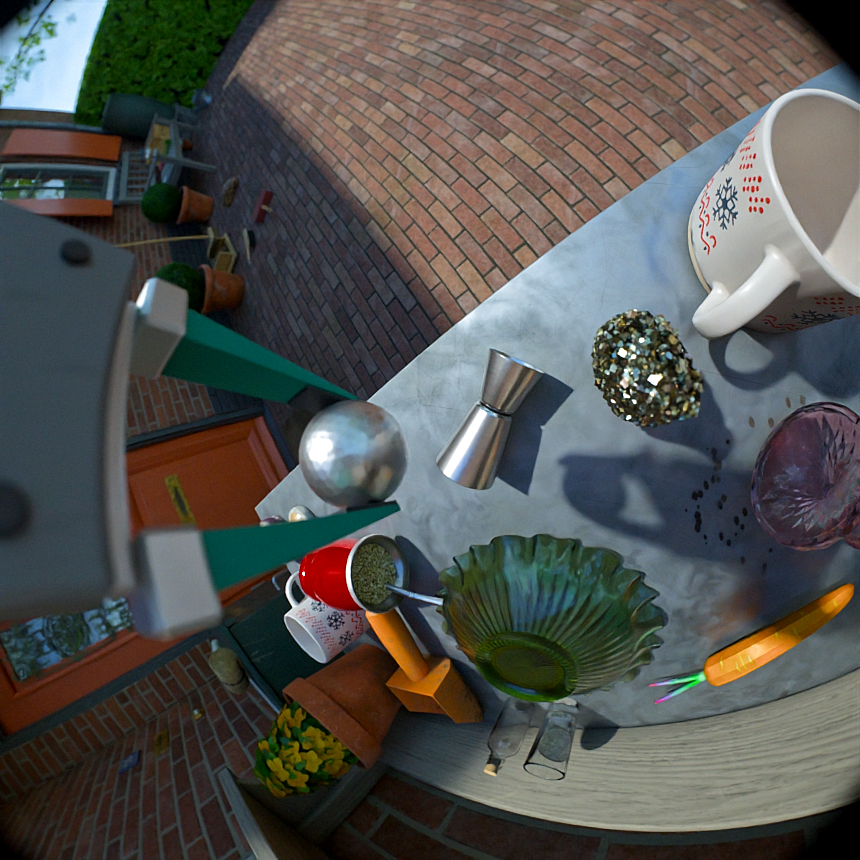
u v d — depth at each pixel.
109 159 1.439
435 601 0.264
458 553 0.265
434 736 0.326
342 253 1.287
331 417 0.097
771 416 0.100
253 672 0.478
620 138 0.532
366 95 0.929
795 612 0.084
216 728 0.595
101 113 1.216
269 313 1.740
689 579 0.148
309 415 1.704
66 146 0.972
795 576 0.092
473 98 0.718
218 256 1.749
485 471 0.189
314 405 0.110
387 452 0.097
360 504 0.100
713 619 0.136
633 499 0.167
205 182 2.017
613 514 0.177
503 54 0.567
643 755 0.145
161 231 1.831
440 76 0.731
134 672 0.784
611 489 0.175
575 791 0.150
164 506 1.324
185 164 1.591
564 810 0.134
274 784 0.194
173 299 0.054
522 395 0.171
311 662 0.585
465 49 0.619
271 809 0.206
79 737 0.404
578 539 0.196
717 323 0.078
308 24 0.870
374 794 0.289
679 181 0.095
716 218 0.070
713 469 0.130
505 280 0.929
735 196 0.052
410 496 0.280
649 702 0.174
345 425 0.094
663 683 0.154
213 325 0.067
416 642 0.344
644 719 0.177
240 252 1.815
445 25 0.585
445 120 0.814
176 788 0.313
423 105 0.826
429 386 0.238
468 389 0.219
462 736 0.306
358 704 0.299
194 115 1.939
